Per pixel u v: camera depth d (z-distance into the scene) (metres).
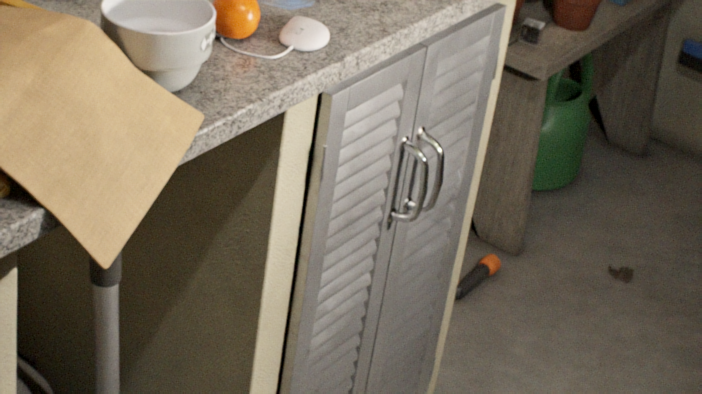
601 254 2.942
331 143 1.712
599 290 2.829
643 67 3.229
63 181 1.330
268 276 1.761
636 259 2.939
